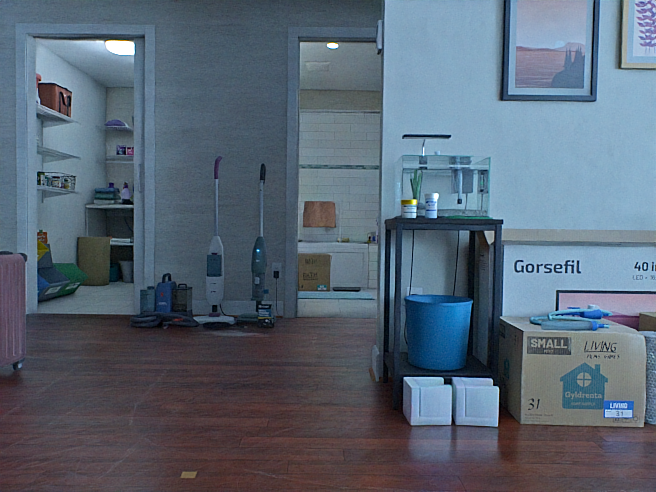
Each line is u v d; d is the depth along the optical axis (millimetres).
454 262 2322
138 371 2419
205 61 3895
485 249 2195
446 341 1979
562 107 2298
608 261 2144
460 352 2008
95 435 1670
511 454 1568
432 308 1974
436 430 1750
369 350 2906
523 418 1815
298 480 1388
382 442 1645
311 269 5645
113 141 6679
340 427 1765
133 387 2176
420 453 1567
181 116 3909
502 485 1376
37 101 4695
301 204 6696
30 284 3983
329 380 2315
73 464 1464
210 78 3899
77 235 5947
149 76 3885
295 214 3921
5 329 2268
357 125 6660
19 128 3899
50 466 1450
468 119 2301
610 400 1801
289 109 3892
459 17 2285
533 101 2298
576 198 2312
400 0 2283
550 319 1976
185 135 3914
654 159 2306
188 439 1648
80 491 1315
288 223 3922
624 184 2310
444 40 2289
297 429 1742
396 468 1466
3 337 2255
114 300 4756
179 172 3923
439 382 1890
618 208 2313
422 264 2323
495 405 1786
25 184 3914
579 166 2307
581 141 2303
